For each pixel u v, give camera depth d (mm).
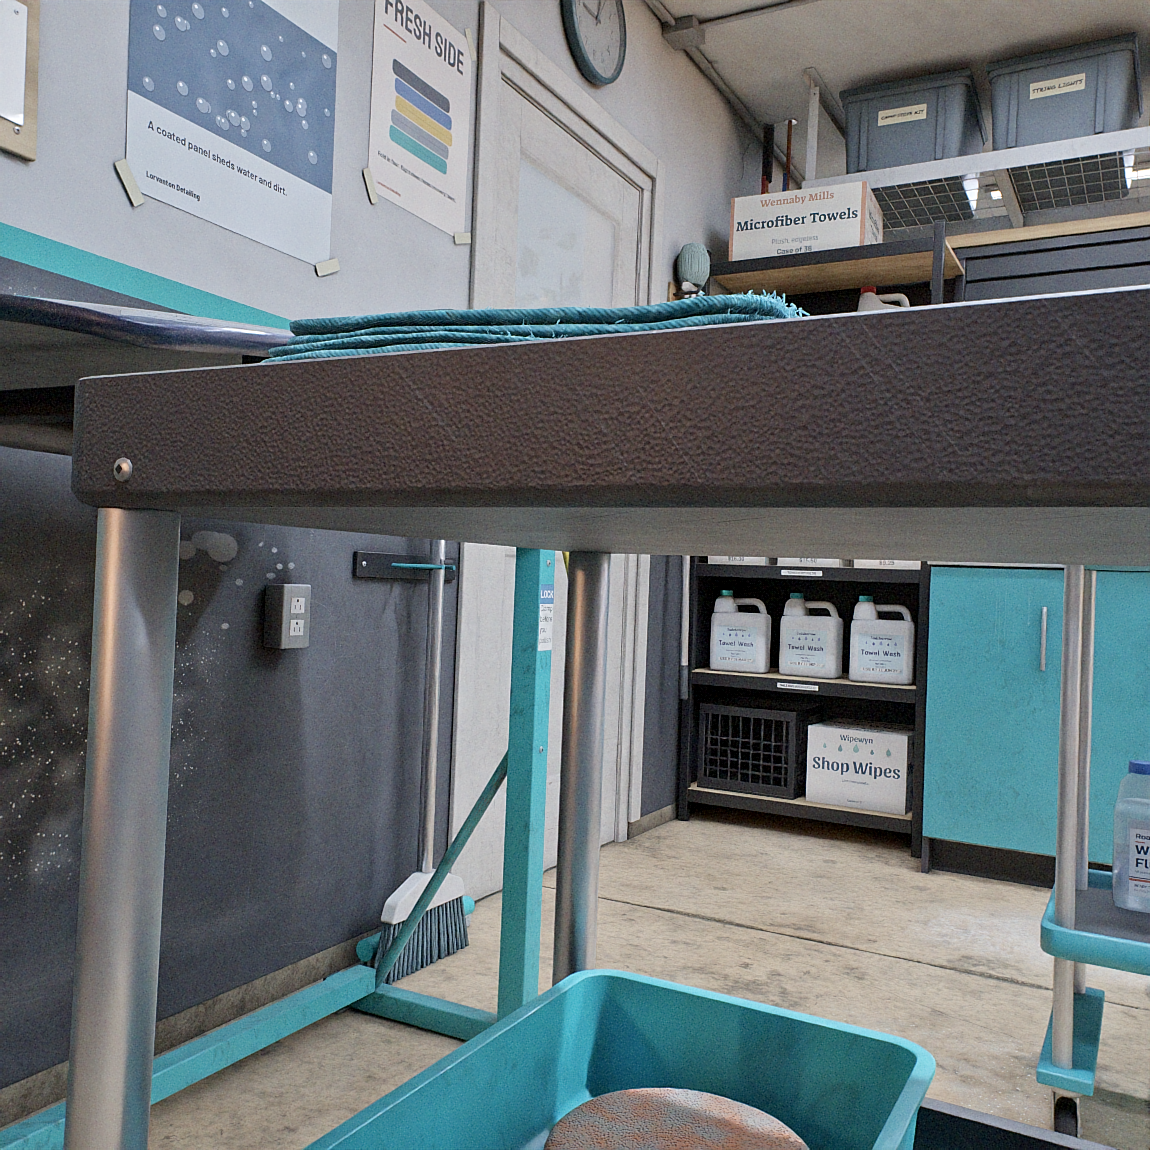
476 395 298
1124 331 222
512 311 361
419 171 2263
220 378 345
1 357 961
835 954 2322
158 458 357
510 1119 570
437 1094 516
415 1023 1855
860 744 3348
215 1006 1836
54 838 1559
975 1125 595
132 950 381
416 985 2051
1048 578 2881
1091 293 225
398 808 2264
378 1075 1683
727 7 3223
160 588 385
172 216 1710
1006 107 3375
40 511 1522
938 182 3574
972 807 2956
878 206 3591
